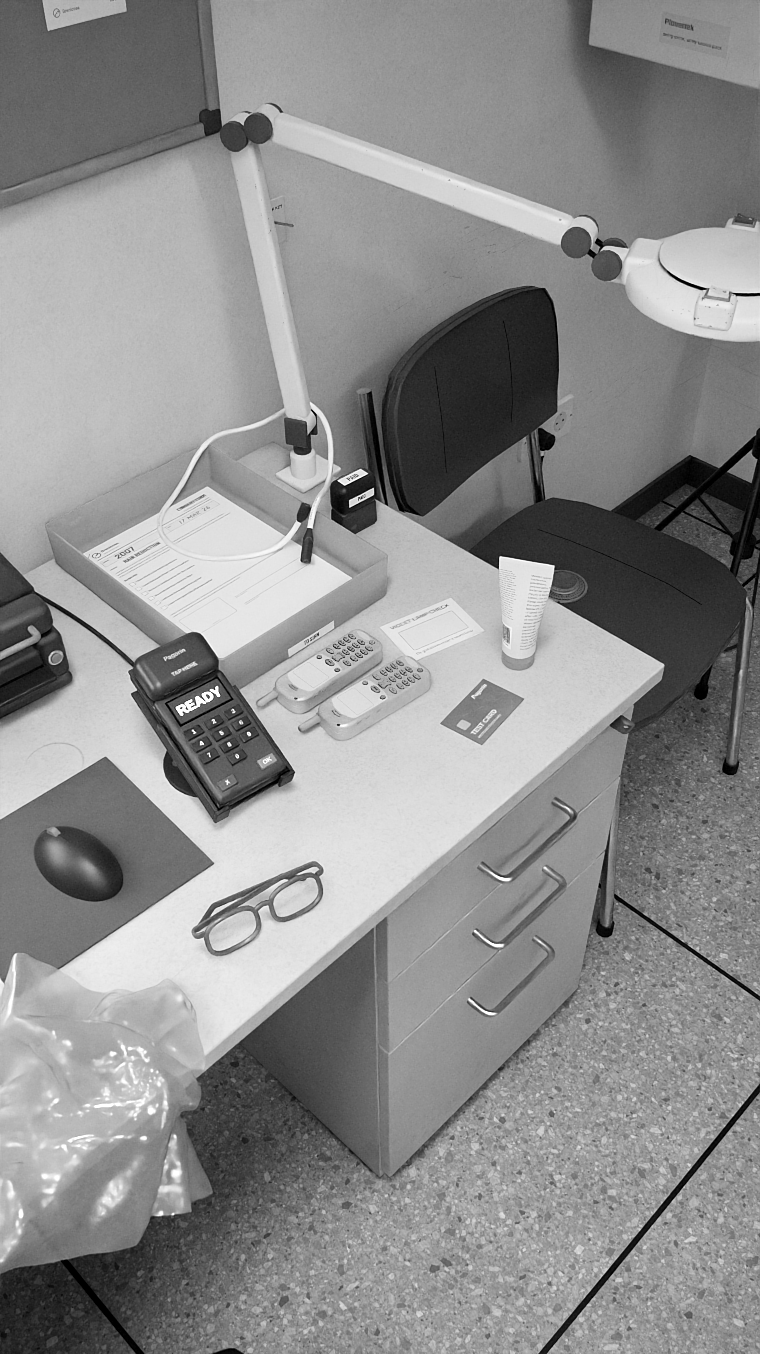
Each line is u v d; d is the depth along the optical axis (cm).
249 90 142.0
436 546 150.5
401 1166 168.5
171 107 134.1
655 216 221.2
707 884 203.1
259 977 106.1
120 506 151.7
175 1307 154.9
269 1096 176.3
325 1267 158.5
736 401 266.5
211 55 133.8
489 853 130.2
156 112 133.0
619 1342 151.3
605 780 145.7
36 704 131.0
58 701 131.3
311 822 118.8
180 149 139.2
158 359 152.7
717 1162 168.2
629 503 270.3
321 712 126.5
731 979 189.8
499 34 167.8
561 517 202.2
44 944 108.4
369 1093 149.6
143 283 145.0
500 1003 148.3
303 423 153.3
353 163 128.3
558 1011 186.0
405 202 171.1
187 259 148.0
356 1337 152.1
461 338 173.1
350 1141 165.7
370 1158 163.2
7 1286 156.8
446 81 164.9
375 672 130.8
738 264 119.2
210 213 147.0
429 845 116.6
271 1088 177.2
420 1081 151.3
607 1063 179.6
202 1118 173.9
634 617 182.6
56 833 113.2
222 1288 156.6
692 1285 156.2
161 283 147.0
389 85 157.7
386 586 142.7
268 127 128.0
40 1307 154.9
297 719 129.0
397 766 124.0
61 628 140.0
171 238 144.7
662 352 249.1
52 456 148.0
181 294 150.1
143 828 118.0
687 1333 151.9
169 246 145.1
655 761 223.4
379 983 129.3
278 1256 159.6
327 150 128.3
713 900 200.7
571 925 164.8
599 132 196.1
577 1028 183.9
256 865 115.0
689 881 203.6
